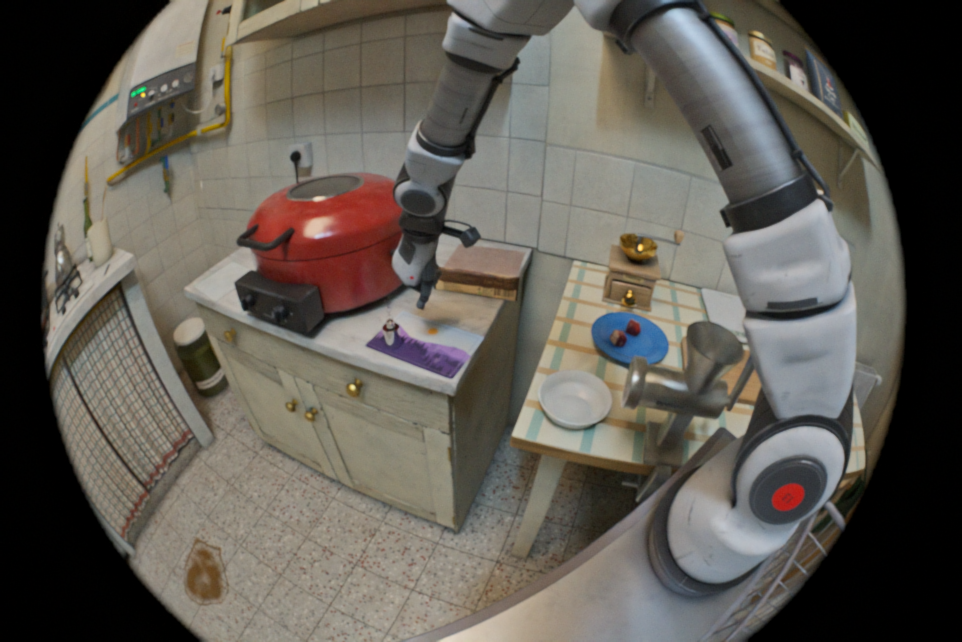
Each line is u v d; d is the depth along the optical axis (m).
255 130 1.183
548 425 0.591
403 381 0.725
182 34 0.743
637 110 0.783
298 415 0.996
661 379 0.466
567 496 1.230
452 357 0.706
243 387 1.092
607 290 0.873
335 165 1.157
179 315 1.574
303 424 1.016
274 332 0.779
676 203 0.865
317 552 0.991
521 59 0.807
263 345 0.869
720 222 0.837
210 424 1.376
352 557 0.999
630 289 0.843
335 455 1.046
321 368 0.811
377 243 0.750
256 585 0.808
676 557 0.248
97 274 0.713
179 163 1.333
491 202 1.054
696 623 0.197
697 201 0.838
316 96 1.036
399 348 0.722
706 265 0.913
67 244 0.673
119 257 0.800
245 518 1.037
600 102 0.807
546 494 0.765
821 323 0.135
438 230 0.535
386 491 1.072
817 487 0.131
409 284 0.632
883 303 0.592
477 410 0.947
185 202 1.458
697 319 0.832
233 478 1.174
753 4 0.405
